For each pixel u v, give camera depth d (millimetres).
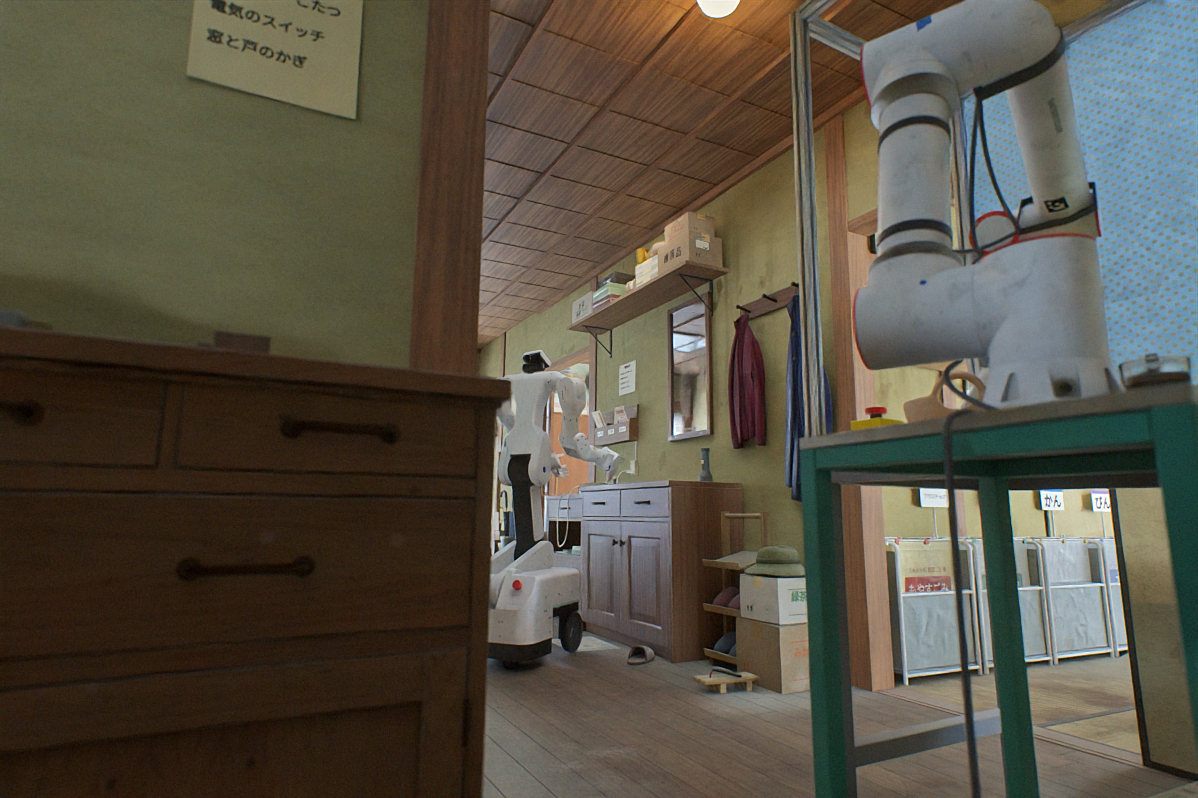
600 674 2797
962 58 961
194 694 588
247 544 621
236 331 901
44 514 559
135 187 872
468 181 1070
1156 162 1438
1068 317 757
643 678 2736
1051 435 616
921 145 944
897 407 3417
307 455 654
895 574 2752
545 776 1703
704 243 3568
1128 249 1464
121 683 566
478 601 709
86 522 570
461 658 693
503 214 4093
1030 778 956
